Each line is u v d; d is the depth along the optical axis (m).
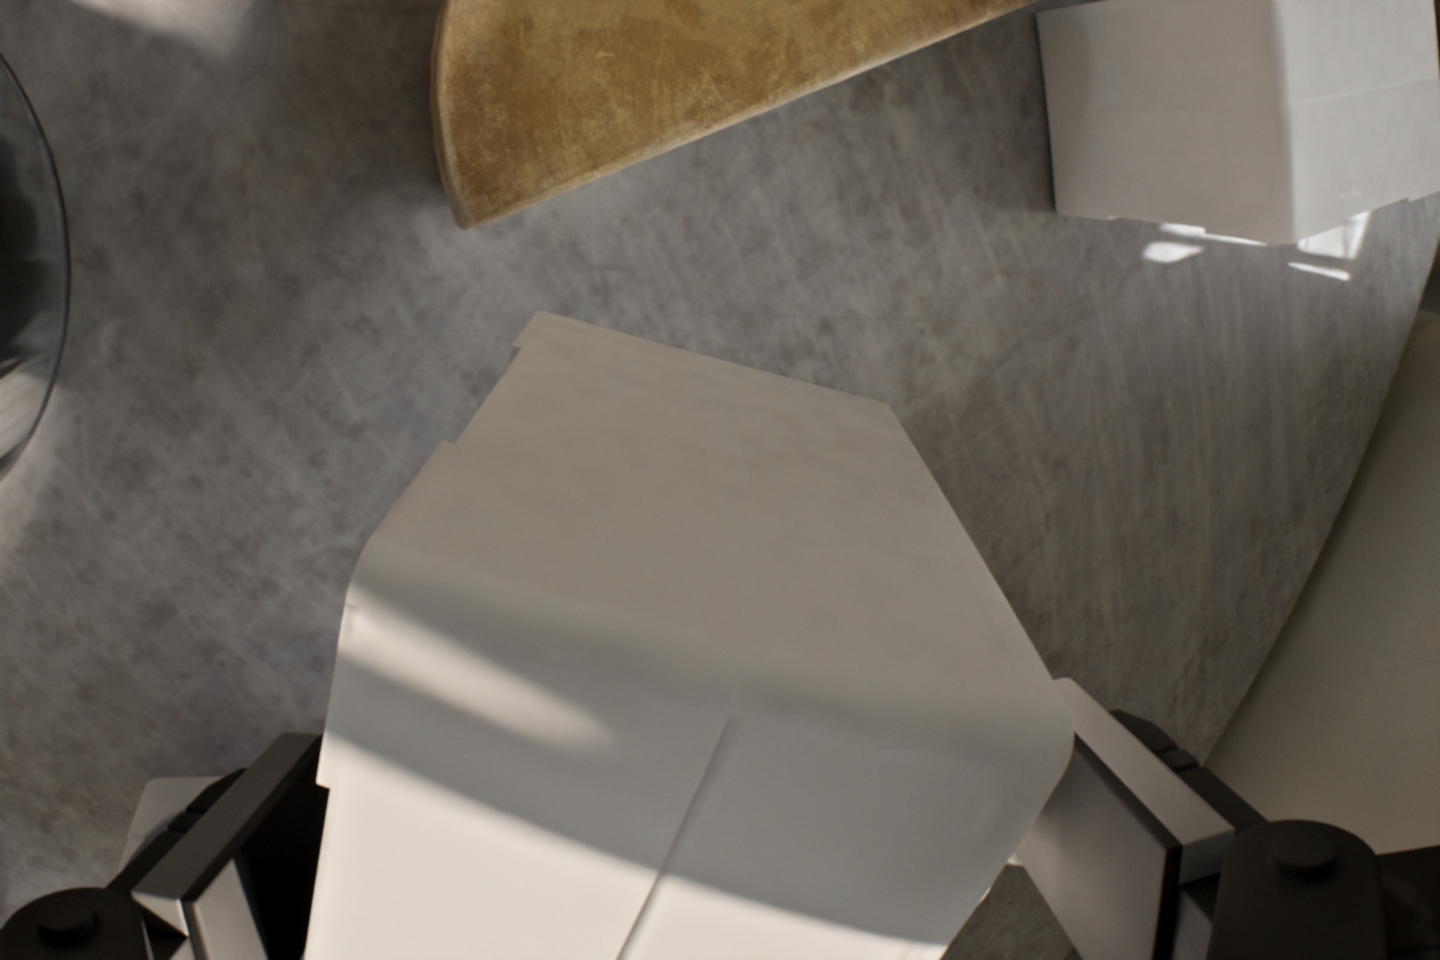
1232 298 0.229
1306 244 0.235
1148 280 0.221
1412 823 0.187
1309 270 0.236
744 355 0.199
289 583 0.184
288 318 0.179
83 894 0.054
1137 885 0.052
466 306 0.186
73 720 0.177
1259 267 0.231
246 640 0.184
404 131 0.180
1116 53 0.178
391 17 0.178
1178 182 0.165
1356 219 0.240
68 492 0.173
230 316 0.177
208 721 0.183
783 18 0.162
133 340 0.173
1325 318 0.241
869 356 0.205
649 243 0.192
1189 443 0.231
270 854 0.070
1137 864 0.053
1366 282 0.245
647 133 0.159
